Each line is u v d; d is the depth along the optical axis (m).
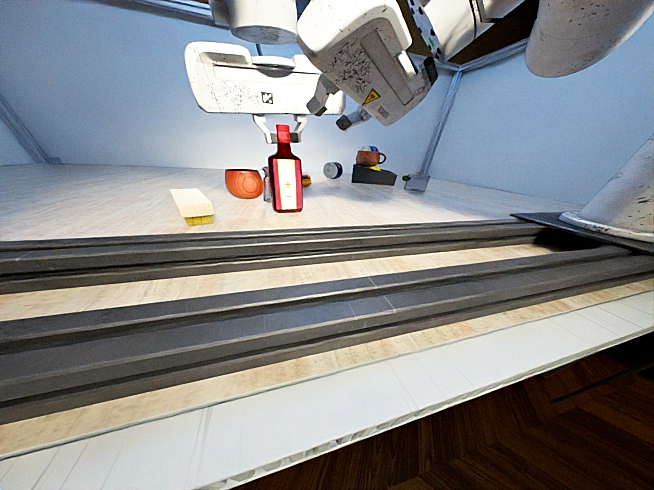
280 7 0.207
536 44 0.181
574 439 0.640
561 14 0.145
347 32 0.157
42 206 0.339
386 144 1.156
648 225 0.244
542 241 0.321
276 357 0.111
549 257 0.195
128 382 0.091
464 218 0.432
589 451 0.615
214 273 0.190
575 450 0.615
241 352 0.099
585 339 0.151
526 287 0.147
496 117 0.893
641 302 0.197
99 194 0.430
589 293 0.202
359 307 0.116
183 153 0.930
